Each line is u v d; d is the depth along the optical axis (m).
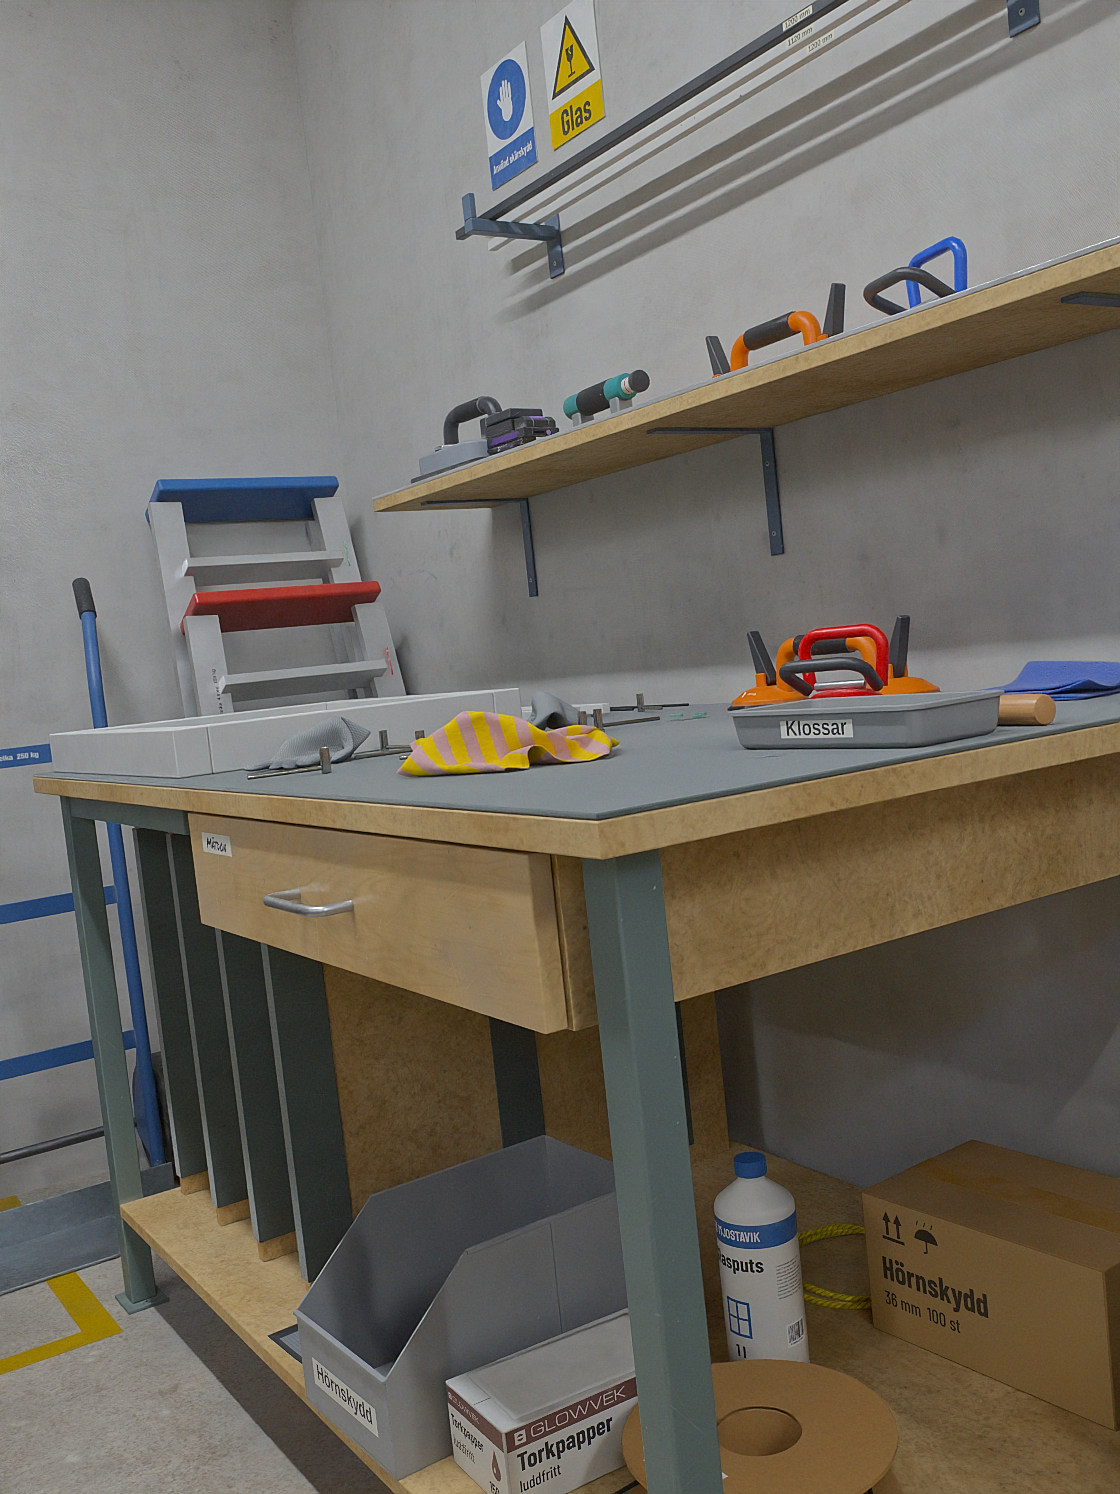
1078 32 1.497
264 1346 1.665
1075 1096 1.679
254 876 1.417
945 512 1.731
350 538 3.033
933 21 1.652
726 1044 2.239
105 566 2.854
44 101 2.785
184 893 2.012
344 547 3.021
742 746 1.262
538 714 1.753
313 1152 1.759
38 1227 2.516
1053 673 1.522
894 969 1.905
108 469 2.857
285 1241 1.922
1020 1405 1.376
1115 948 1.606
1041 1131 1.729
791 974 2.084
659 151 2.035
